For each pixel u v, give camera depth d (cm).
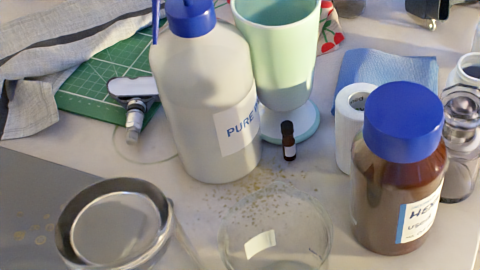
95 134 56.5
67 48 62.6
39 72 58.7
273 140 55.8
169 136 56.6
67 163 54.3
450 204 52.7
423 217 45.8
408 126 39.8
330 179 54.0
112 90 57.4
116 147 55.6
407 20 68.4
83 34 64.2
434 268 48.7
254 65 49.5
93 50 62.0
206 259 48.6
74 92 59.3
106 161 54.5
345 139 50.7
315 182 53.7
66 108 58.0
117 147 55.6
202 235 50.0
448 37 66.7
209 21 43.1
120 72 61.3
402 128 39.7
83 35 64.1
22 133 56.1
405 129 39.6
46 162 52.8
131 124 55.2
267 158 55.2
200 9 42.6
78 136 56.3
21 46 63.0
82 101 58.6
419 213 44.9
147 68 61.8
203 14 42.4
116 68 61.6
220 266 48.2
